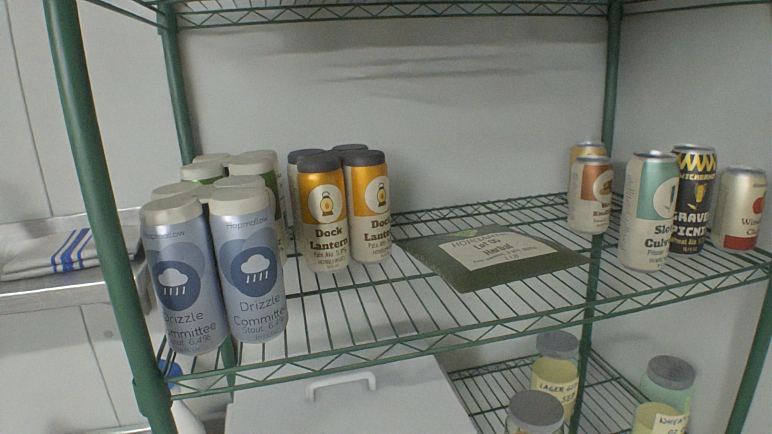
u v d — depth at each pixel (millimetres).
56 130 752
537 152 983
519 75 920
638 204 576
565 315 1144
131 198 818
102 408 930
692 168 593
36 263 615
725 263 771
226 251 454
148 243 432
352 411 692
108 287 400
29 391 880
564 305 1133
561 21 905
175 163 819
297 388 749
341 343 1016
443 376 760
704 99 771
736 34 685
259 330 484
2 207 765
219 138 824
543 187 1014
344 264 658
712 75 746
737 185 610
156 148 803
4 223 769
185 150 782
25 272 612
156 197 486
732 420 718
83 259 639
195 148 819
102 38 727
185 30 756
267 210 465
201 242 450
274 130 842
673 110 844
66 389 898
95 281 599
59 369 882
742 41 677
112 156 789
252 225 450
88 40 722
